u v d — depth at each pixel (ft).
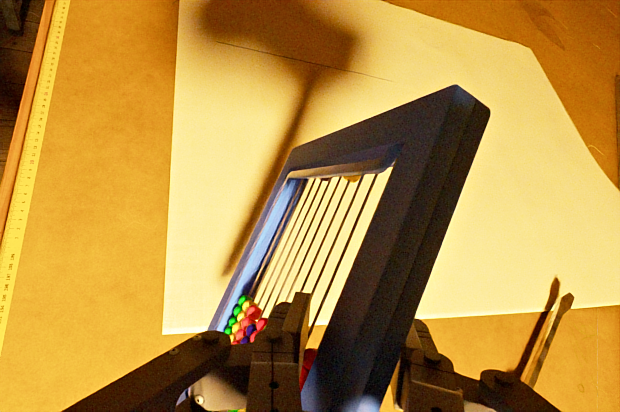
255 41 2.162
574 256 2.301
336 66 2.326
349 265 1.679
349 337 0.402
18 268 1.218
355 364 0.387
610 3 5.346
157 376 0.317
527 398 0.325
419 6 3.130
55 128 1.485
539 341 1.881
